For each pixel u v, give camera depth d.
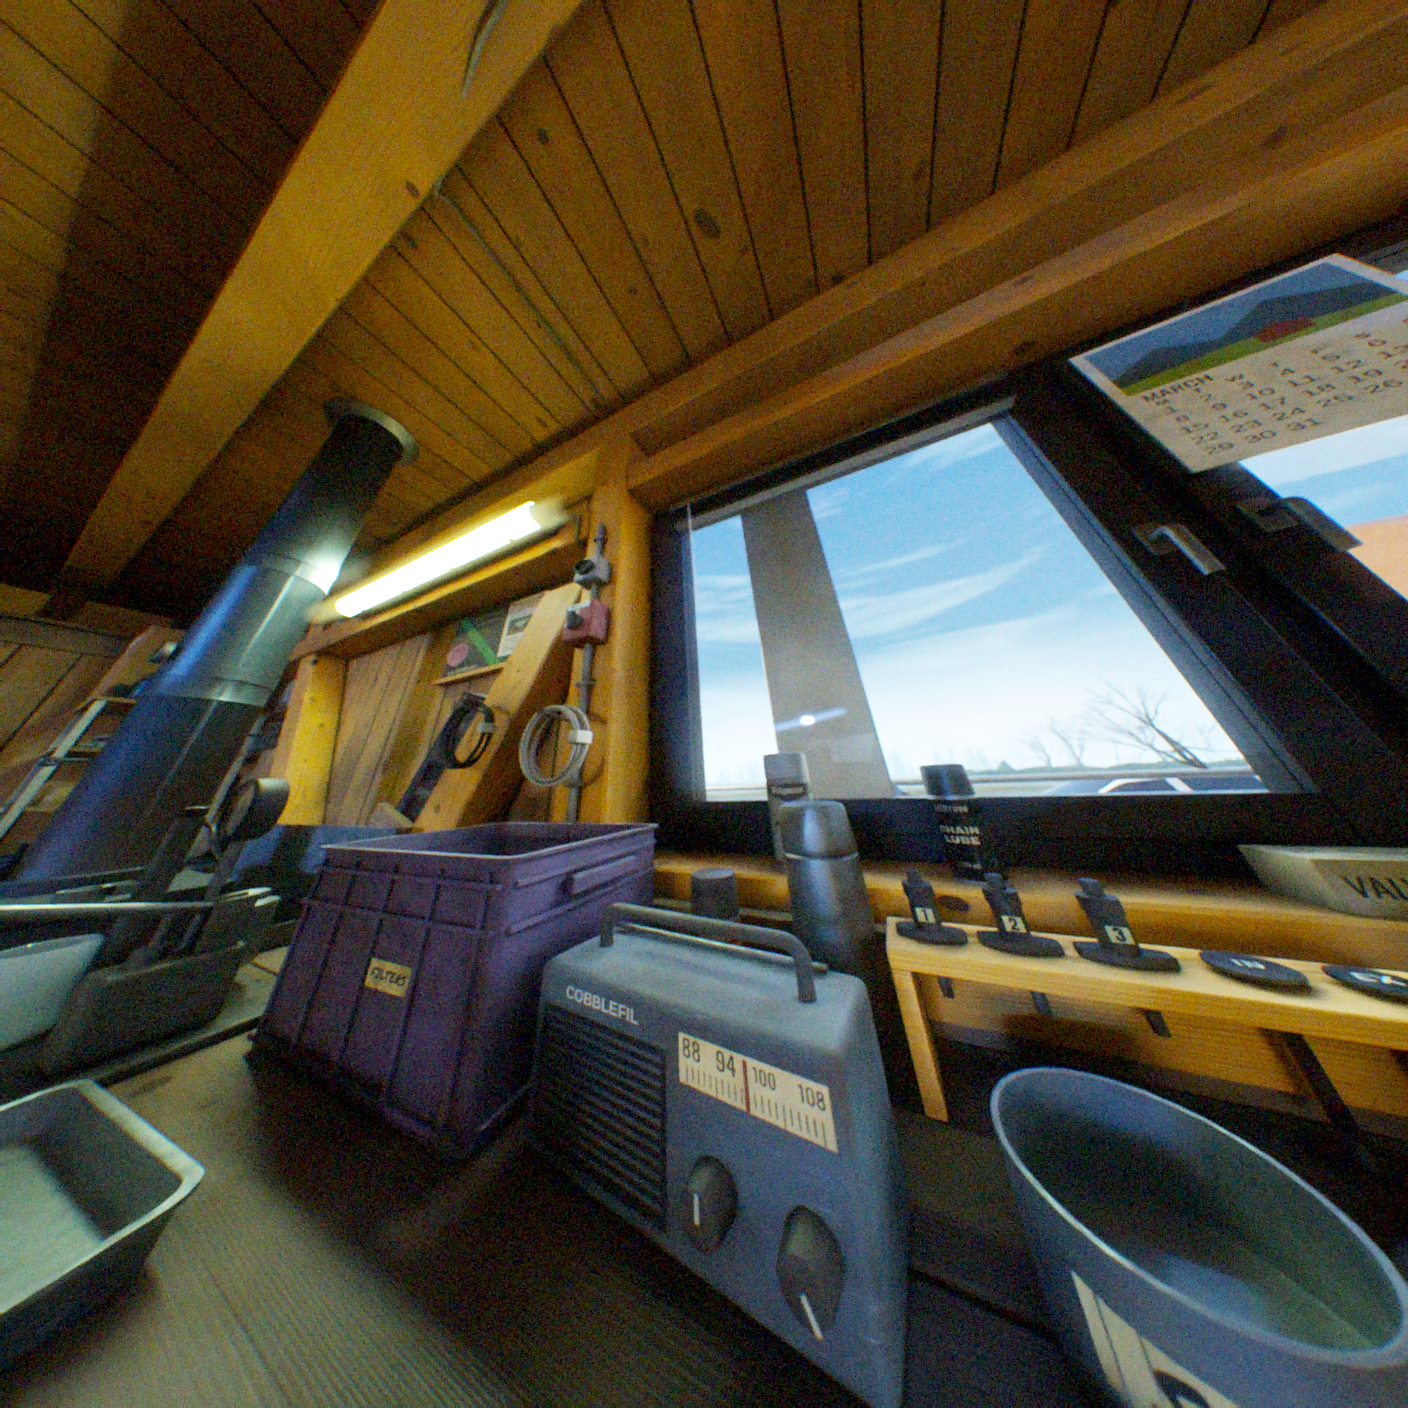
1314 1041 0.220
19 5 0.622
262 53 0.670
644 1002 0.218
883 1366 0.129
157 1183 0.193
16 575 2.139
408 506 1.742
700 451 0.865
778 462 0.809
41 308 1.000
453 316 1.051
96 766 0.712
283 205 0.729
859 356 0.743
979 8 0.656
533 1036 0.271
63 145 0.755
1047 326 0.640
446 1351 0.145
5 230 0.862
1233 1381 0.103
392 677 1.447
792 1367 0.138
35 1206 0.201
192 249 0.904
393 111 0.633
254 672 0.893
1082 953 0.252
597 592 0.802
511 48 0.584
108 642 1.740
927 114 0.760
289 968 0.346
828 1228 0.146
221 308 0.878
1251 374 0.495
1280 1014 0.195
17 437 1.344
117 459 1.446
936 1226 0.179
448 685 1.230
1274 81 0.558
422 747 1.143
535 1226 0.185
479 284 0.988
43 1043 0.330
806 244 0.938
